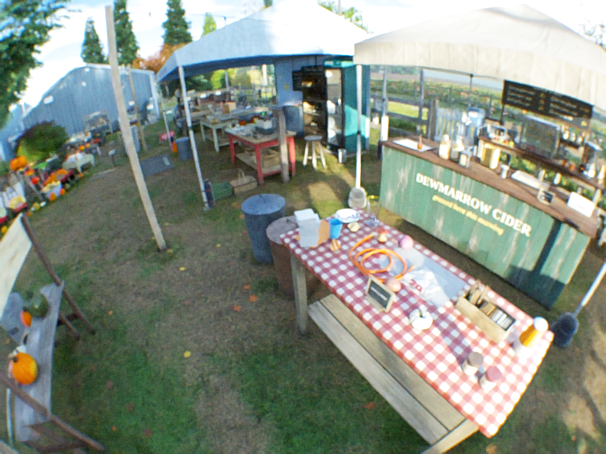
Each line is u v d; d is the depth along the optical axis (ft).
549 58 3.531
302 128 22.525
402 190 10.435
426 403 4.105
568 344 4.793
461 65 5.671
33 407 2.347
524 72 4.256
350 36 12.175
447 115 17.622
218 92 52.814
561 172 8.864
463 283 3.783
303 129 22.621
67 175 18.684
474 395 2.304
